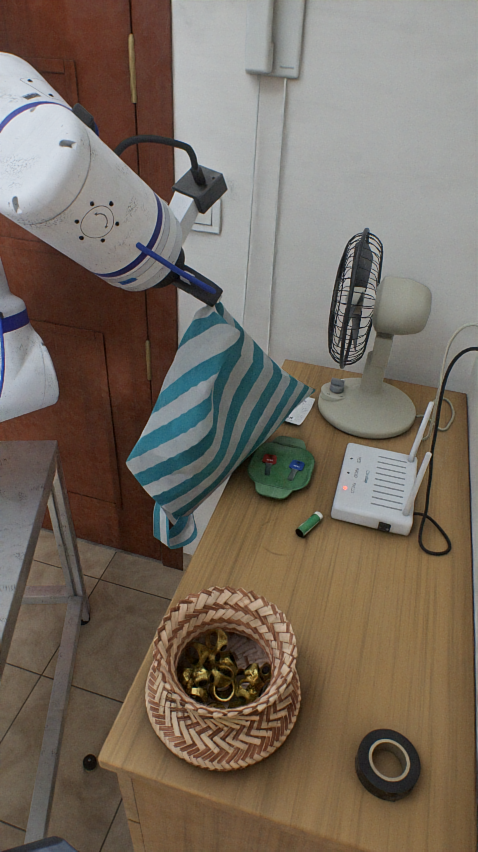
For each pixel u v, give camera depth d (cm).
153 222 53.2
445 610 73.0
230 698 59.8
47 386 108.6
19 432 166.9
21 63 54.3
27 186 44.3
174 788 55.7
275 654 58.5
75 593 156.2
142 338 134.9
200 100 101.0
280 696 58.5
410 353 117.6
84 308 134.7
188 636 60.7
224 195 109.7
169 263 54.7
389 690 64.2
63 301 135.3
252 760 55.1
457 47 86.0
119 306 131.6
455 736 60.3
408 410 104.3
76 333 139.2
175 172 109.8
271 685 55.0
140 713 60.9
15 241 128.9
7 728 140.1
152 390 141.9
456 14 83.7
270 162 103.8
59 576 177.4
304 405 107.7
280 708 57.8
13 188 45.1
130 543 182.4
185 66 98.5
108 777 132.5
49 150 44.0
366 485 86.7
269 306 119.1
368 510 82.5
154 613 168.6
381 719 61.5
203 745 54.9
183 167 108.8
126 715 60.7
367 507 83.0
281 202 107.4
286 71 93.2
